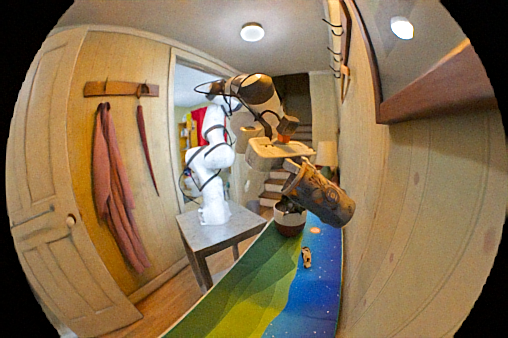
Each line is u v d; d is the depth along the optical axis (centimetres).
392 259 13.3
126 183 74.0
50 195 25.7
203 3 55.0
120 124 74.5
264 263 46.4
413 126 11.1
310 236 58.9
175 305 86.1
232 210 91.0
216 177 74.0
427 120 8.0
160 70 92.3
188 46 106.5
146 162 97.8
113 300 48.6
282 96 367.5
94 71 44.2
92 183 60.0
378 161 25.7
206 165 69.3
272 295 33.8
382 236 18.9
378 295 13.0
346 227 59.2
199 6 57.2
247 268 44.4
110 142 64.0
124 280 72.6
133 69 71.3
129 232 76.1
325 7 55.6
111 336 31.2
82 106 45.2
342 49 46.6
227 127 200.4
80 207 51.0
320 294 31.8
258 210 230.0
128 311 55.3
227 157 67.1
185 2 49.2
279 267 44.1
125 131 79.0
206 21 76.4
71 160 44.7
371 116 29.4
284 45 122.0
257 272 42.5
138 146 90.3
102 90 54.5
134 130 85.4
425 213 8.5
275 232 63.9
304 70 183.8
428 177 8.6
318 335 20.2
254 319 26.7
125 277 74.2
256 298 33.0
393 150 17.9
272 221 73.1
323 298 30.3
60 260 24.2
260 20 82.3
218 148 67.3
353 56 36.5
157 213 108.4
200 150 67.8
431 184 8.0
